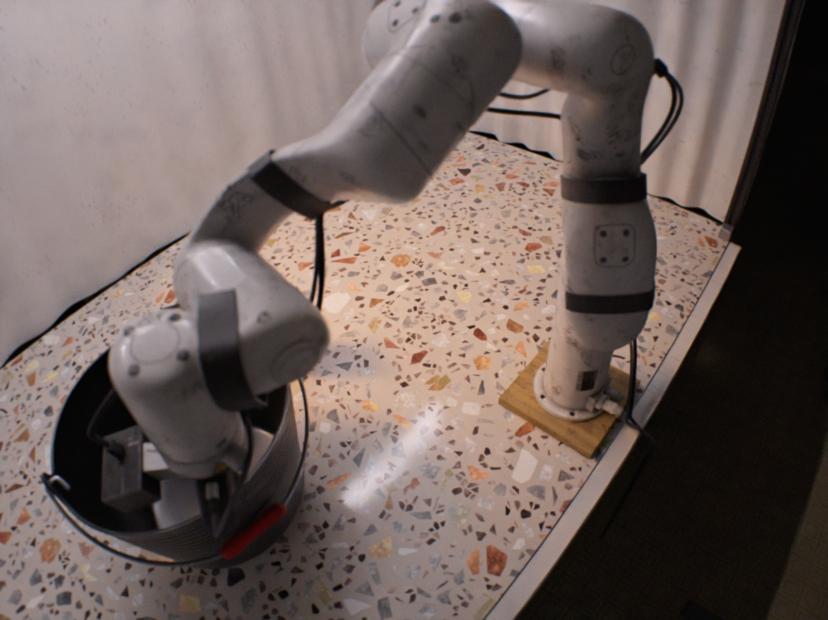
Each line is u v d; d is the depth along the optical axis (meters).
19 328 0.996
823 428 1.578
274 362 0.347
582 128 0.487
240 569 0.672
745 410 1.673
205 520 0.414
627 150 0.495
